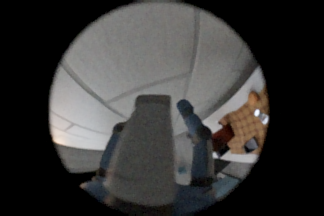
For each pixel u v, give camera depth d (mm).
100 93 117
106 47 54
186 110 96
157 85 160
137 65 101
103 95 125
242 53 70
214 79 190
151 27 51
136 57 88
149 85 154
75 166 412
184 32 61
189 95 242
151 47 80
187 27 52
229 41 55
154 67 114
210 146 53
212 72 157
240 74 187
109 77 99
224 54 97
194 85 197
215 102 458
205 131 66
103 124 236
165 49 87
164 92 190
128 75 112
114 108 181
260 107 65
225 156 287
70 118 119
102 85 105
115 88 125
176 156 2309
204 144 56
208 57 110
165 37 68
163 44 79
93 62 61
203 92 252
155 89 170
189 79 170
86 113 145
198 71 147
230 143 253
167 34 64
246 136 140
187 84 187
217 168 816
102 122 220
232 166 676
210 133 64
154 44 76
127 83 126
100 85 102
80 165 566
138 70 110
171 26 52
